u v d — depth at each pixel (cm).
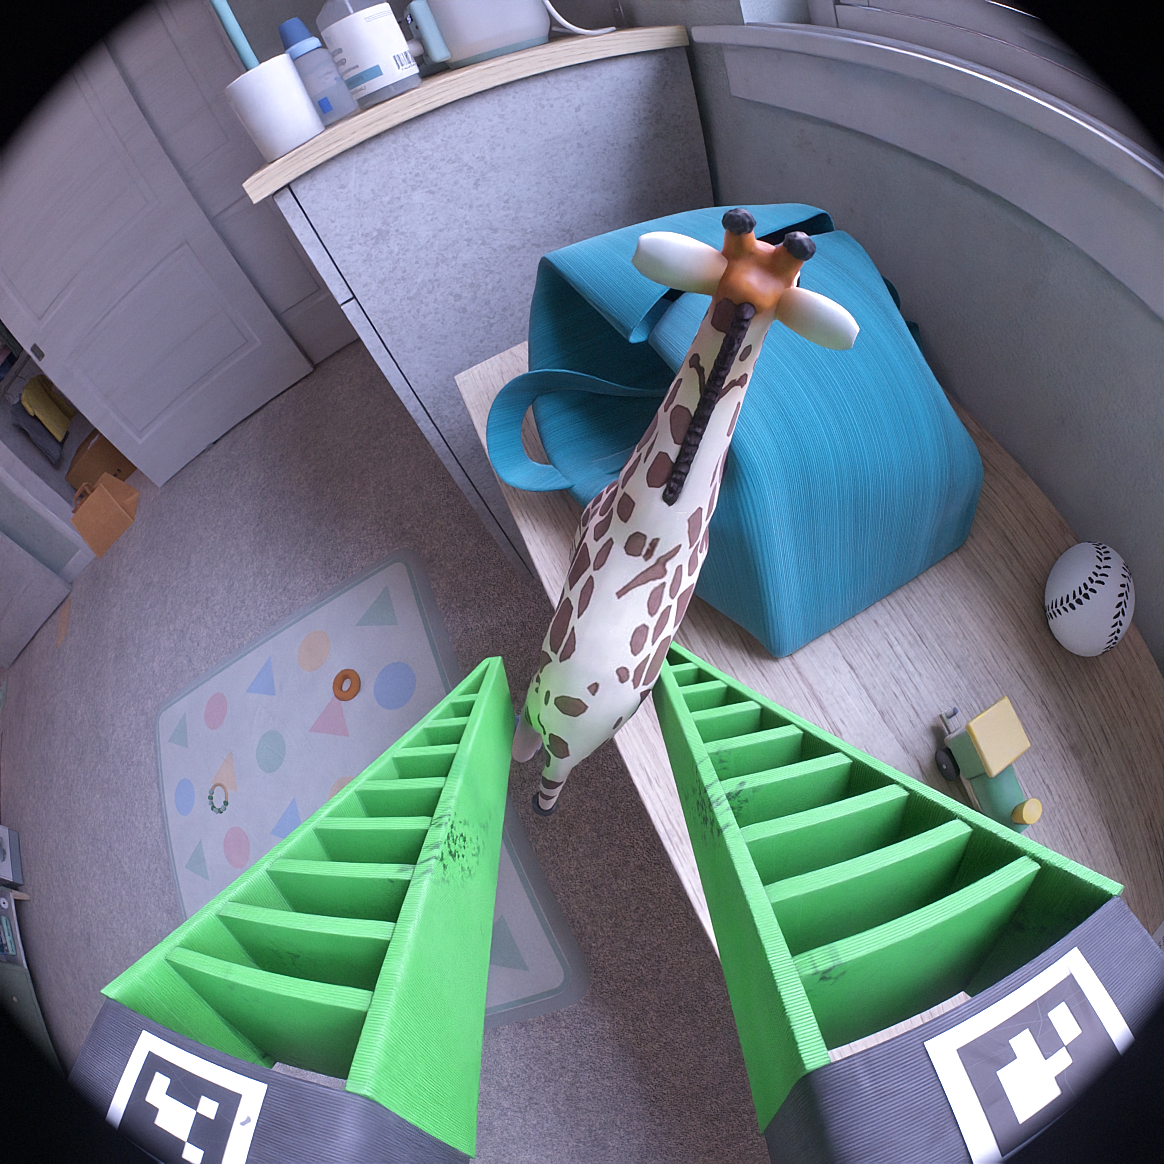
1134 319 14.9
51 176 59.7
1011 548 28.5
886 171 28.2
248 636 125.3
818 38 19.9
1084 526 27.2
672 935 72.6
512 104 36.3
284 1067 66.2
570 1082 61.1
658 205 51.0
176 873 94.7
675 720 8.8
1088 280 17.1
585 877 80.8
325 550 131.8
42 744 135.4
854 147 29.2
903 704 26.5
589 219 50.1
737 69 31.7
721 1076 56.7
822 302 5.9
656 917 74.7
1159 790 16.6
